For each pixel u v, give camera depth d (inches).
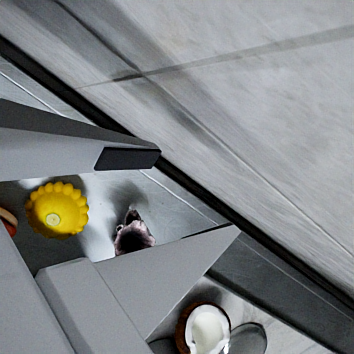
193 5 2.12
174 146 10.64
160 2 2.38
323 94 2.07
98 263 2.68
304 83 2.10
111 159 4.91
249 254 28.56
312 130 2.66
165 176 19.74
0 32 14.80
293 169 4.05
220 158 6.88
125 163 5.21
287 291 31.30
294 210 6.73
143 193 23.73
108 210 23.11
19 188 20.71
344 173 3.06
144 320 2.48
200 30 2.37
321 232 7.03
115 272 2.71
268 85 2.45
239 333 27.98
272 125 3.15
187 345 23.02
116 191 22.99
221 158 6.80
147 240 21.57
